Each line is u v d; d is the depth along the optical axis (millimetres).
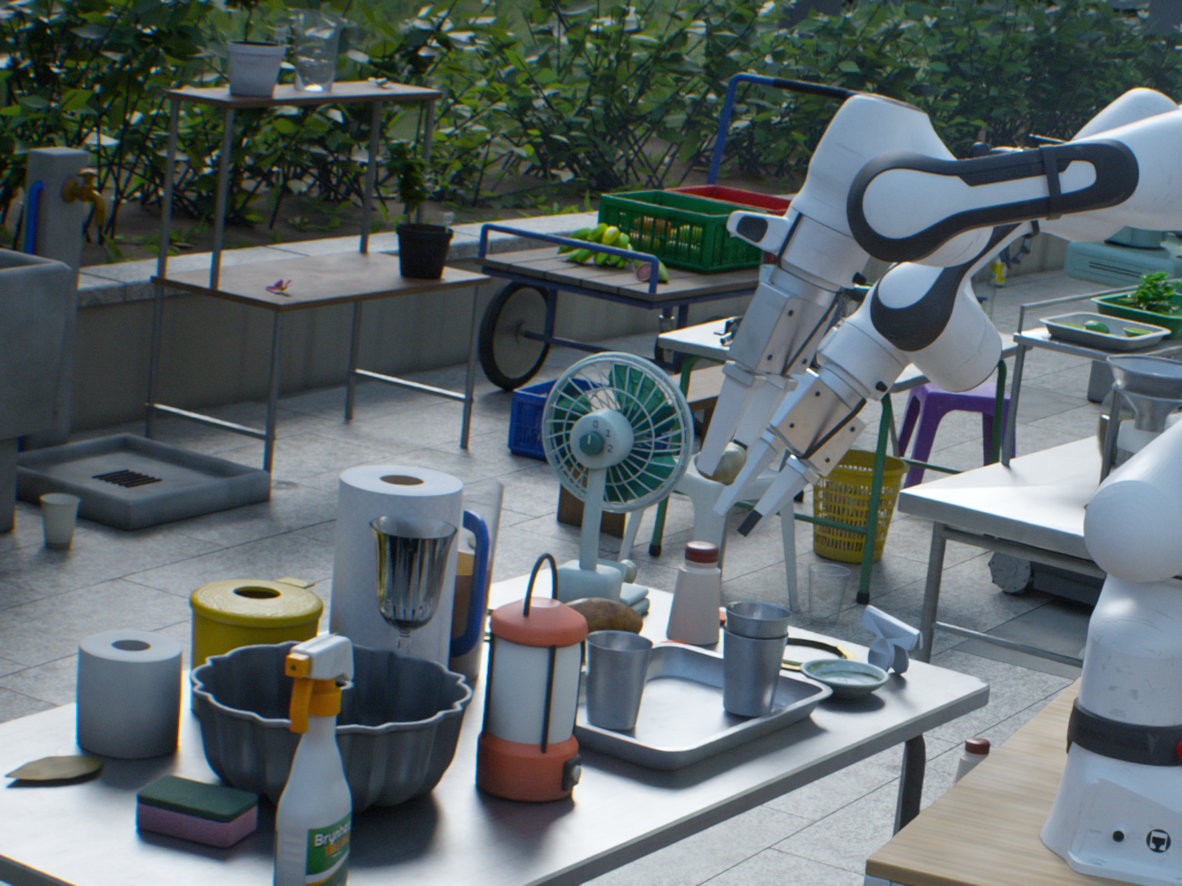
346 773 2451
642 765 2737
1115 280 6238
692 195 8294
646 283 7673
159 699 2548
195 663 2685
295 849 2250
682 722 2888
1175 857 2639
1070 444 4551
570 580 3154
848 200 2496
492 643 2573
